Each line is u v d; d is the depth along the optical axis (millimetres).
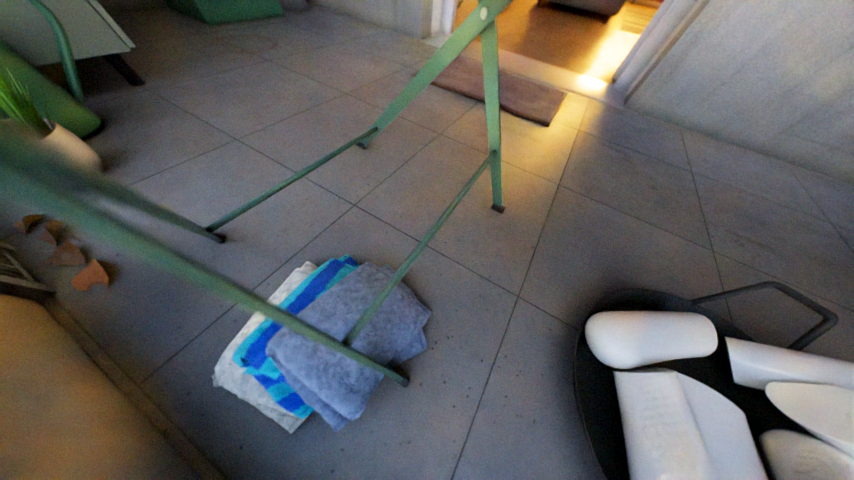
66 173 61
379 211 414
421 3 948
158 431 216
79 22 446
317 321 210
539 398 272
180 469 197
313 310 216
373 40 978
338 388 201
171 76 603
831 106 631
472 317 320
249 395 217
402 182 468
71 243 301
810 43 581
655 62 778
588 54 1291
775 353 270
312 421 236
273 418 225
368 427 238
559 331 323
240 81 632
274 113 559
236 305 292
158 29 772
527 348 304
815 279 448
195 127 491
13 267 279
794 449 225
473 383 273
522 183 515
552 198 495
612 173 585
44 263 294
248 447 219
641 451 211
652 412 222
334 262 294
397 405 252
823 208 610
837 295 430
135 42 694
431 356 285
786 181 675
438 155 539
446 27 1123
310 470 215
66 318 262
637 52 866
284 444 223
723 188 608
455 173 507
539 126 691
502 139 619
